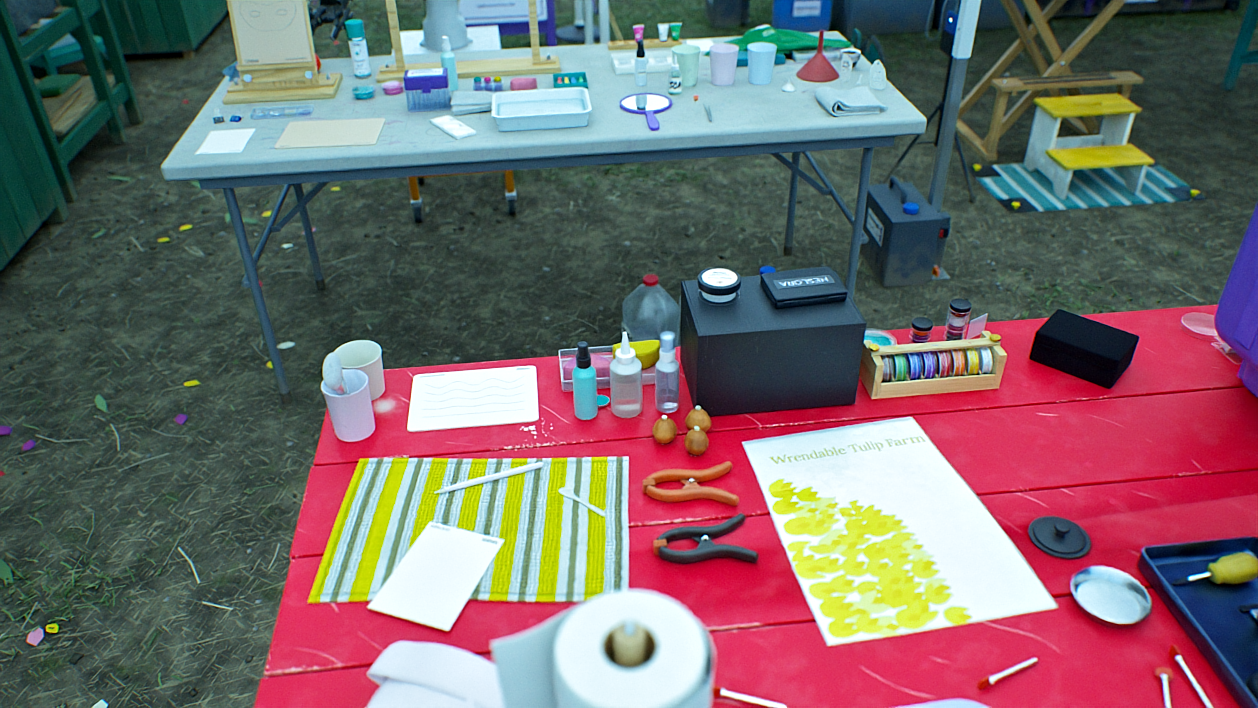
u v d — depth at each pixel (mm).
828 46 2751
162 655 1976
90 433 2588
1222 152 3955
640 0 6128
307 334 2970
